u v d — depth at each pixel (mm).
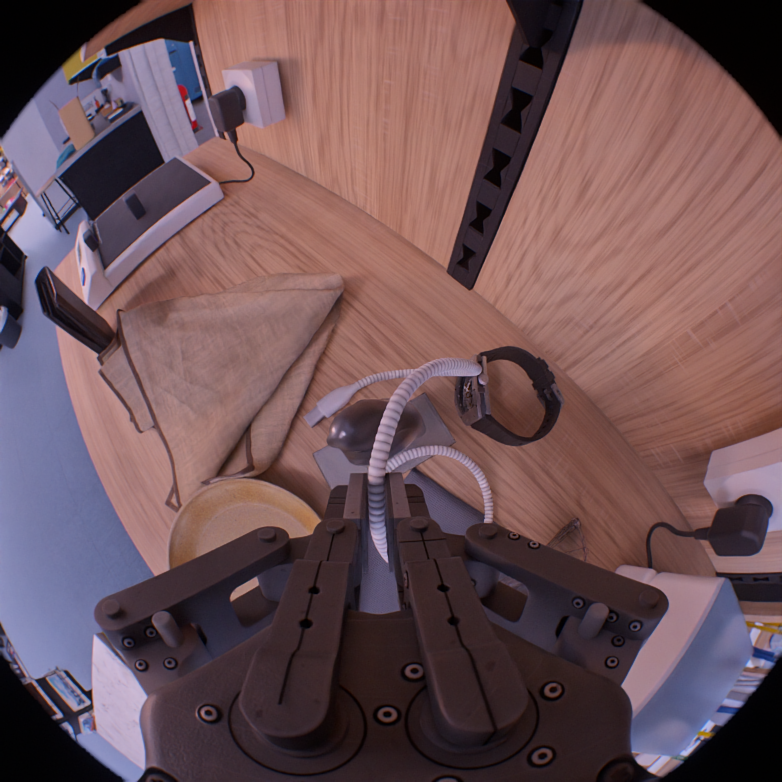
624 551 229
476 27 85
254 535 78
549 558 67
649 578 170
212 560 64
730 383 127
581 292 200
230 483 214
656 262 134
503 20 71
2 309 996
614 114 86
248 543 74
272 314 262
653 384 193
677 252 117
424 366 142
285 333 250
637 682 95
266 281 271
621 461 255
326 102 211
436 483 244
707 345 132
